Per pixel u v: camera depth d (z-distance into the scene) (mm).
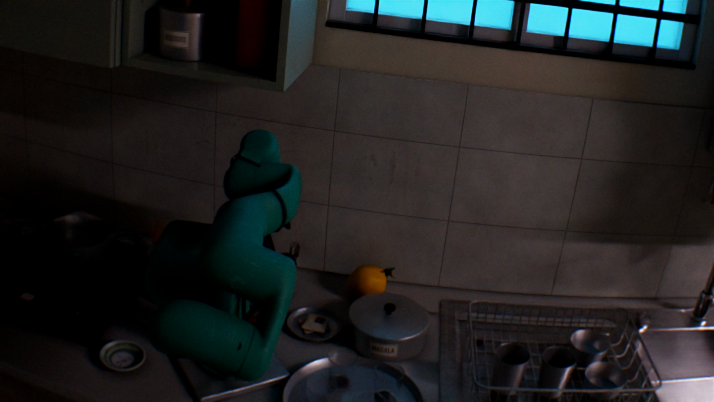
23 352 891
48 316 957
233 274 751
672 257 1435
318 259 1453
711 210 1418
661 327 1308
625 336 1272
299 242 1448
